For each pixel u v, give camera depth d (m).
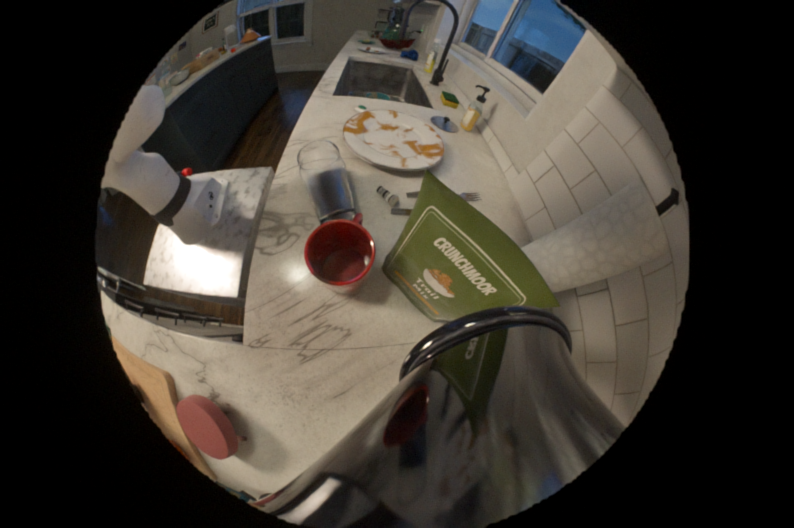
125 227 0.737
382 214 0.337
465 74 0.596
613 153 0.172
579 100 0.209
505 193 0.449
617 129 0.146
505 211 0.418
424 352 0.054
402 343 0.254
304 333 0.232
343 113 0.455
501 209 0.417
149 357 0.120
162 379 0.108
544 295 0.112
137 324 0.131
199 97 0.687
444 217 0.135
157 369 0.114
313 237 0.198
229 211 0.375
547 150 0.326
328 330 0.242
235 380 0.177
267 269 0.255
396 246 0.195
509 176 0.463
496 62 0.517
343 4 1.372
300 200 0.315
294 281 0.258
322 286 0.265
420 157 0.401
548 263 0.220
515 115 0.406
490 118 0.513
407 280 0.226
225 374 0.176
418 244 0.159
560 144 0.288
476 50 0.651
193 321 0.589
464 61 0.609
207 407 0.116
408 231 0.163
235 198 0.392
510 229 0.396
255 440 0.142
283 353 0.214
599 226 0.144
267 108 1.759
